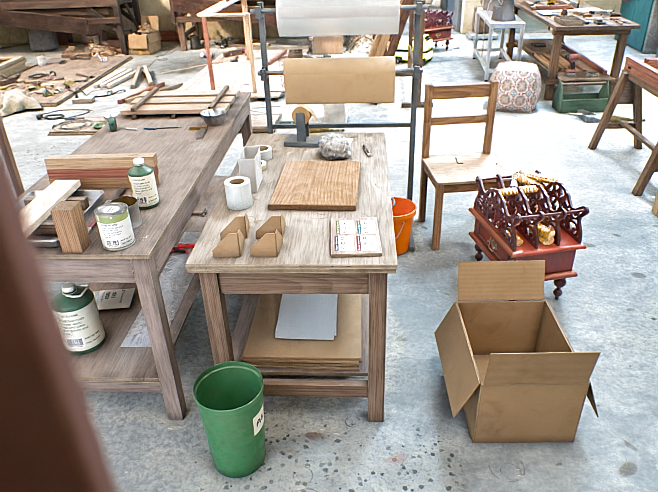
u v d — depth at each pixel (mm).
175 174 2492
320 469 2076
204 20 5925
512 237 2691
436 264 3256
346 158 2674
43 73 7600
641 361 2513
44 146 5193
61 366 133
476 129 5231
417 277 3147
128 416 2326
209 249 1979
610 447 2119
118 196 2283
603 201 3884
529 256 2732
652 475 2008
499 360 1916
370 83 3076
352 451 2142
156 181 2373
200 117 3196
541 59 6384
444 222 3691
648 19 7534
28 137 5429
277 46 8846
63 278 1980
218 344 2103
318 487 2011
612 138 4929
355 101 3127
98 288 2749
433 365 2534
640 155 4577
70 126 5564
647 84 4109
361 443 2173
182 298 2652
